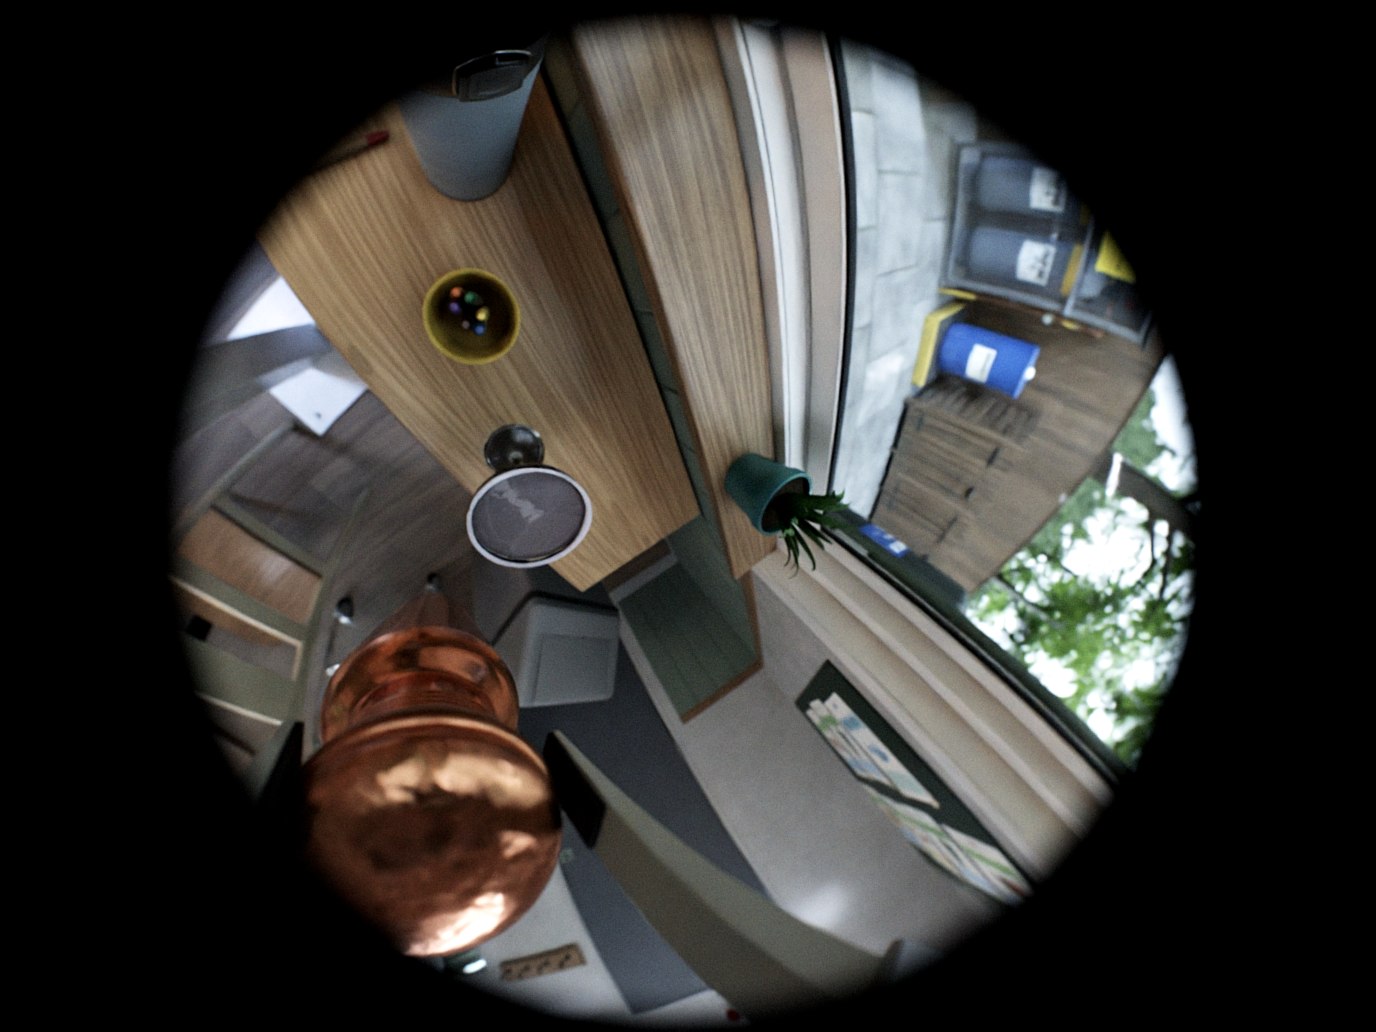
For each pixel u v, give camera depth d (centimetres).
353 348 20.7
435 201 17.4
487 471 36.2
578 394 36.8
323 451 70.4
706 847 96.4
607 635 92.9
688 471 57.6
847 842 84.5
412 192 15.9
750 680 138.4
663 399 45.8
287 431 58.1
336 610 91.4
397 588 111.3
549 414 36.4
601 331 33.5
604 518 51.5
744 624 110.8
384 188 14.3
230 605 29.4
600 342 34.2
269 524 67.5
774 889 79.9
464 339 26.2
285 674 93.2
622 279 32.1
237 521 37.7
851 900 69.4
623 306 32.9
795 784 104.7
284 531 72.1
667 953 68.8
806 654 61.3
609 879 93.2
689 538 104.1
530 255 24.8
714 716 131.9
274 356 35.5
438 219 18.6
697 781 115.9
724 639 154.8
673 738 129.8
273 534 46.7
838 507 29.6
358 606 103.9
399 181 14.7
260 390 35.5
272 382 38.4
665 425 46.8
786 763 111.0
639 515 55.5
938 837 44.2
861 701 45.3
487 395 31.0
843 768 103.2
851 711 53.3
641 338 38.5
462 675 8.7
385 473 86.4
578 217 24.5
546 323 29.8
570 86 14.1
